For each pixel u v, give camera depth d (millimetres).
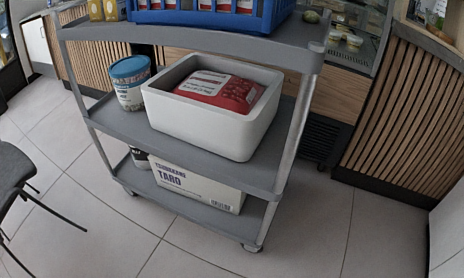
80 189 1091
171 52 1092
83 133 1423
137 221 997
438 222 760
